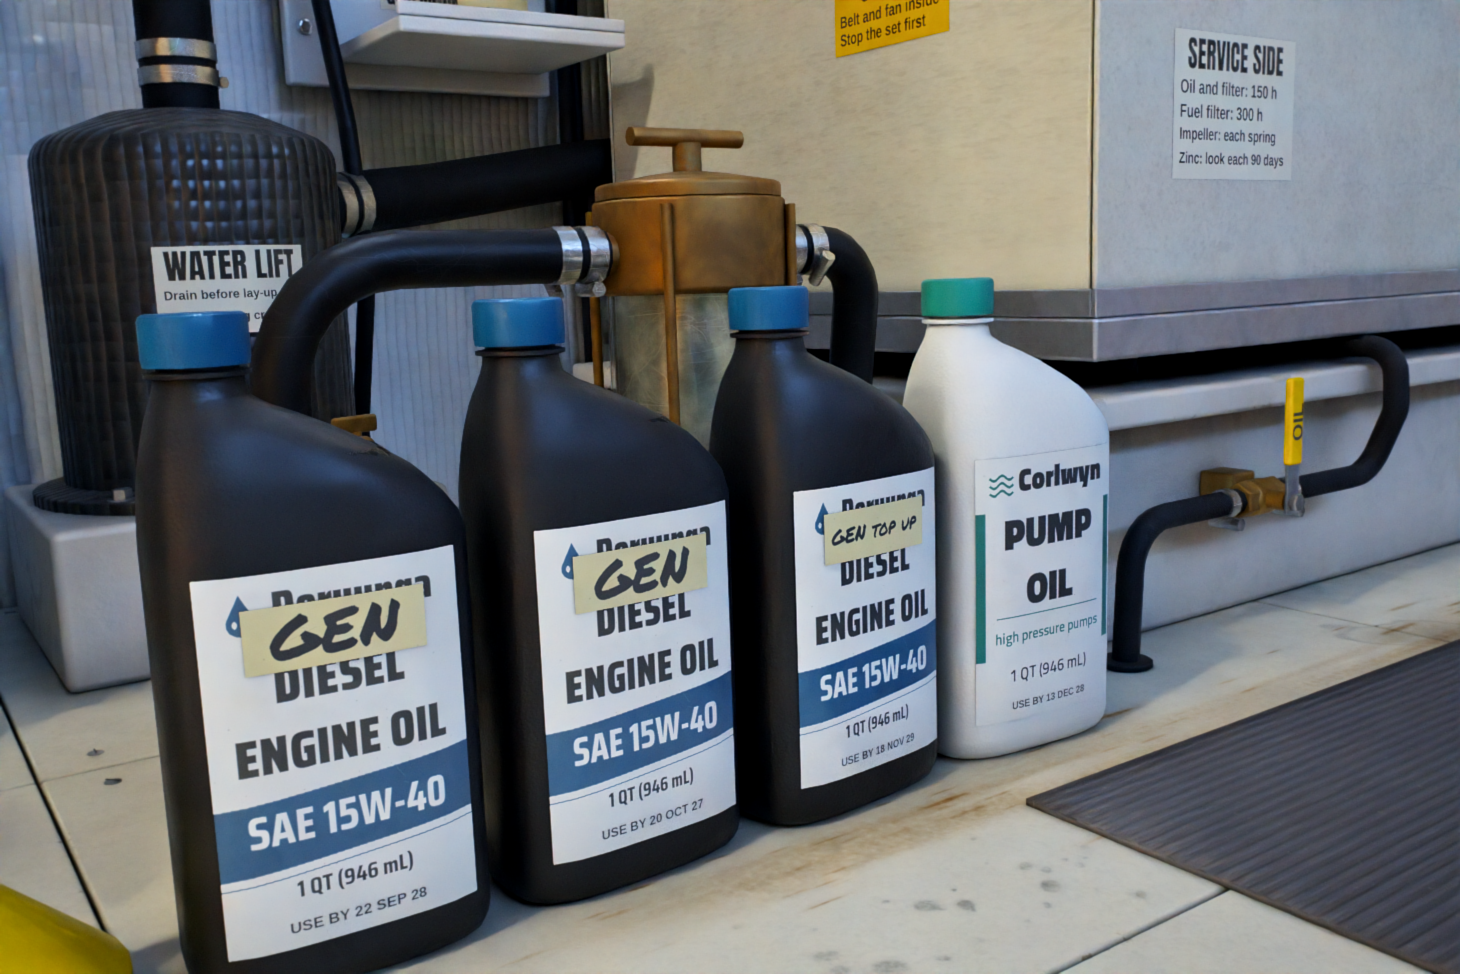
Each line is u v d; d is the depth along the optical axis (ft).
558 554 1.552
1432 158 3.026
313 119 3.605
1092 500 2.086
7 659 2.833
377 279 1.990
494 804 1.646
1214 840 1.730
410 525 1.439
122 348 2.681
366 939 1.466
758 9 3.143
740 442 1.770
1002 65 2.532
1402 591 2.986
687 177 2.185
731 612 1.742
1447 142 3.056
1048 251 2.491
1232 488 2.670
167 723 1.380
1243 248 2.655
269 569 1.362
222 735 1.365
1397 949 1.446
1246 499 2.645
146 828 1.917
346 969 1.460
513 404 1.542
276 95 3.542
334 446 1.405
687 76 3.424
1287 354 3.261
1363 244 2.903
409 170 3.466
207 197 2.665
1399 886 1.588
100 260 2.658
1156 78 2.443
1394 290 2.961
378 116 3.707
